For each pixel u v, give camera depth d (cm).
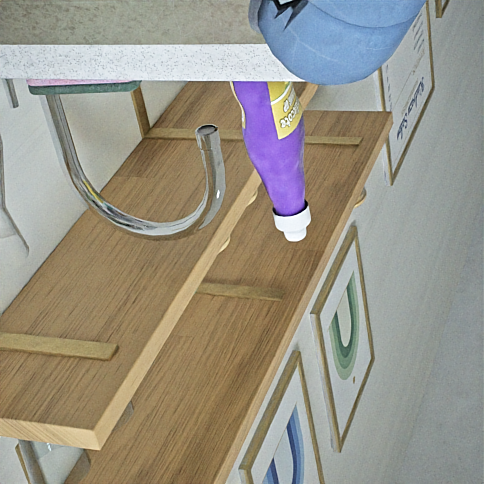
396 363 310.6
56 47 82.0
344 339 256.6
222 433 145.9
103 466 144.7
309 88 164.3
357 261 263.1
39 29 81.4
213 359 158.7
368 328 274.3
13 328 125.5
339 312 251.6
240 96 83.0
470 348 360.3
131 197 145.1
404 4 12.5
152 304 124.7
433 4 326.3
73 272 132.8
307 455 235.2
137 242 135.9
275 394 215.9
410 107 303.1
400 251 307.7
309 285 169.8
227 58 77.4
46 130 135.0
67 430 110.4
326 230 180.9
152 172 149.7
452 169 367.9
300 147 86.9
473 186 405.2
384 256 291.6
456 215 378.9
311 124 211.6
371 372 285.8
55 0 79.5
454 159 369.9
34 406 113.6
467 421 333.8
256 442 206.0
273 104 83.2
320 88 233.2
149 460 144.1
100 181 148.0
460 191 383.0
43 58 83.0
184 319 167.6
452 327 370.3
